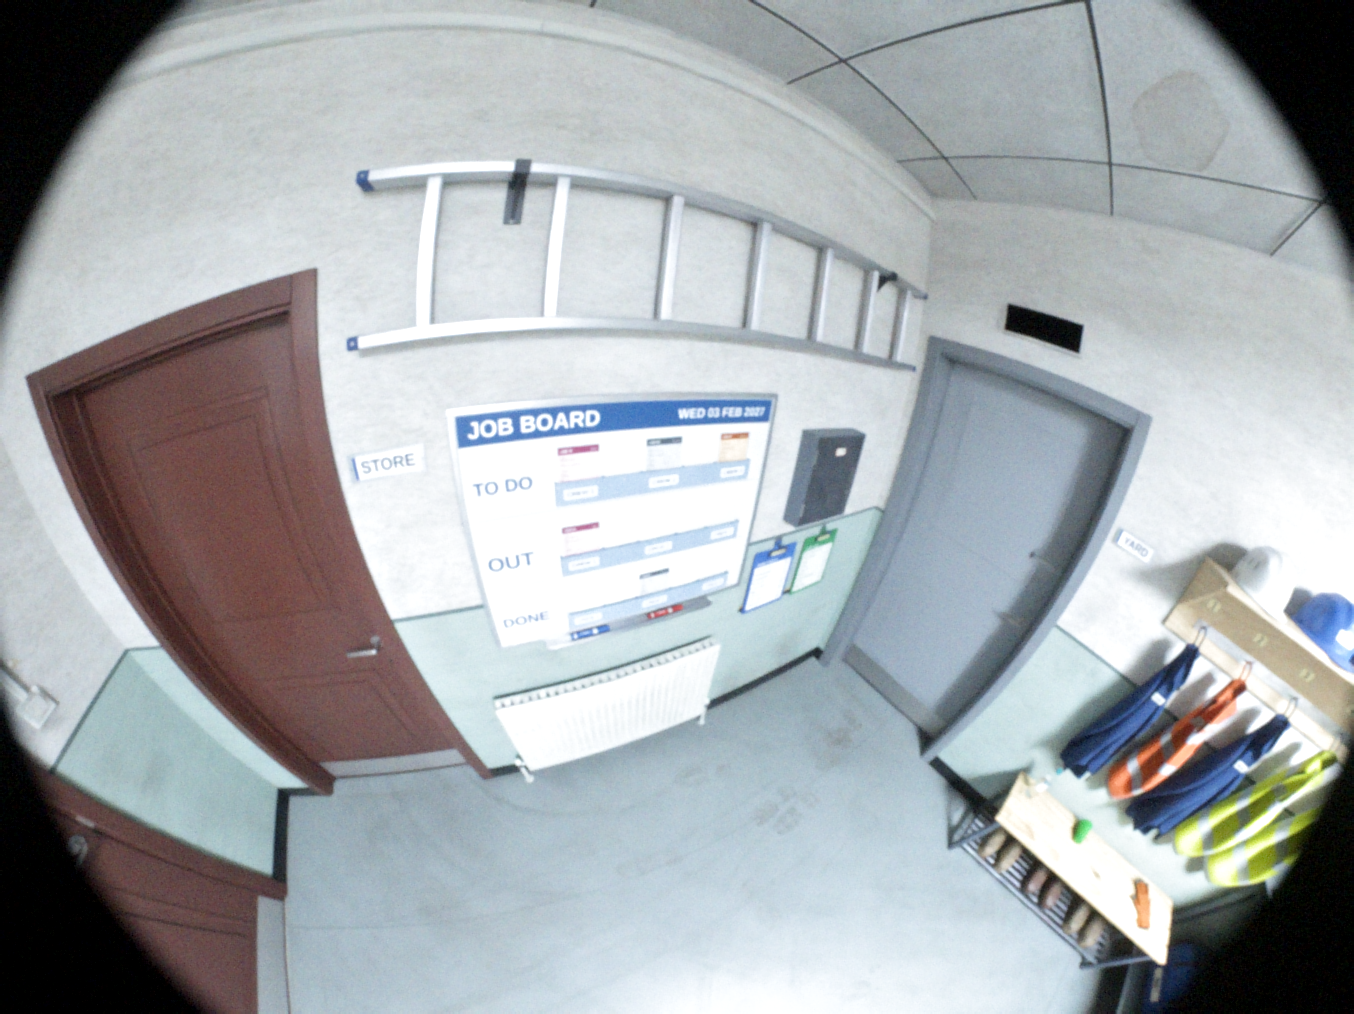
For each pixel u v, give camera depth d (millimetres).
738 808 1331
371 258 445
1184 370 376
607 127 526
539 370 752
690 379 950
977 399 1313
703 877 994
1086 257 585
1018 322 927
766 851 1111
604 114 503
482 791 1209
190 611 407
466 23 212
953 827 1036
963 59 243
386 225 427
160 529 306
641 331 826
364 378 549
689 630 1436
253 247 262
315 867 469
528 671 1119
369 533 679
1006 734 1066
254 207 219
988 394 1257
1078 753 635
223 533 466
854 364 1238
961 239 1026
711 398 994
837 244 871
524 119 439
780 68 507
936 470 1577
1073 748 681
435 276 540
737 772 1521
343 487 605
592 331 770
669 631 1376
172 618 338
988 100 330
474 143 424
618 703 1294
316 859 505
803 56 434
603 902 840
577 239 649
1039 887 480
